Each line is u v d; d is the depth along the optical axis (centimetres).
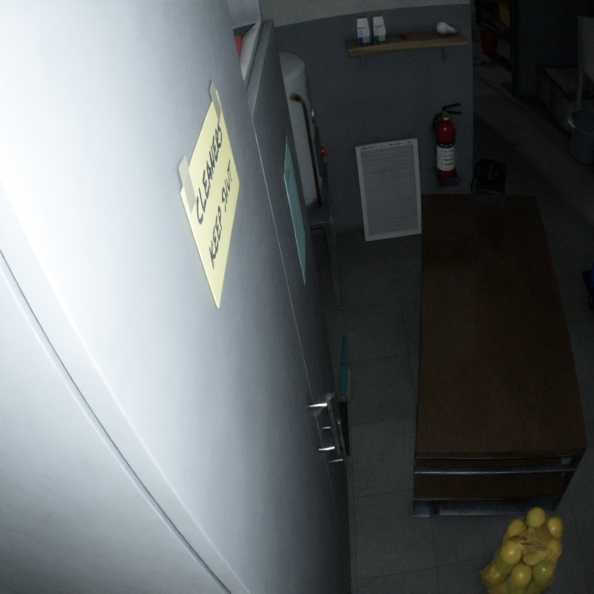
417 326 232.7
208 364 32.9
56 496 26.0
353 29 217.4
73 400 19.5
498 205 209.7
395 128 248.9
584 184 278.6
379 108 242.4
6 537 33.3
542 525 121.0
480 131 341.4
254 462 42.2
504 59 423.7
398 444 193.8
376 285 256.6
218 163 40.0
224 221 40.3
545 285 172.7
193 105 34.7
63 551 32.7
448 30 205.4
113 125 21.5
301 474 68.2
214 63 41.8
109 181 20.8
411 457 188.4
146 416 22.4
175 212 29.4
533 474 153.1
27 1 13.9
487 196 215.5
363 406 209.8
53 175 16.2
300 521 62.9
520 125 339.4
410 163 257.9
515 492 150.9
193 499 26.8
